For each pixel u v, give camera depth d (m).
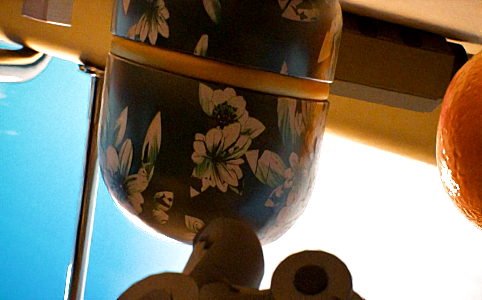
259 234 0.188
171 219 0.181
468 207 0.208
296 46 0.175
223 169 0.174
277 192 0.182
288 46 0.174
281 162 0.181
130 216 0.195
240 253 0.118
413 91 0.370
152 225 0.187
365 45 0.359
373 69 0.362
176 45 0.171
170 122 0.173
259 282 0.122
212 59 0.171
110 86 0.190
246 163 0.175
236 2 0.167
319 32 0.181
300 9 0.174
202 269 0.113
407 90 0.369
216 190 0.174
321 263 0.105
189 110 0.171
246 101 0.172
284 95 0.178
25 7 0.515
